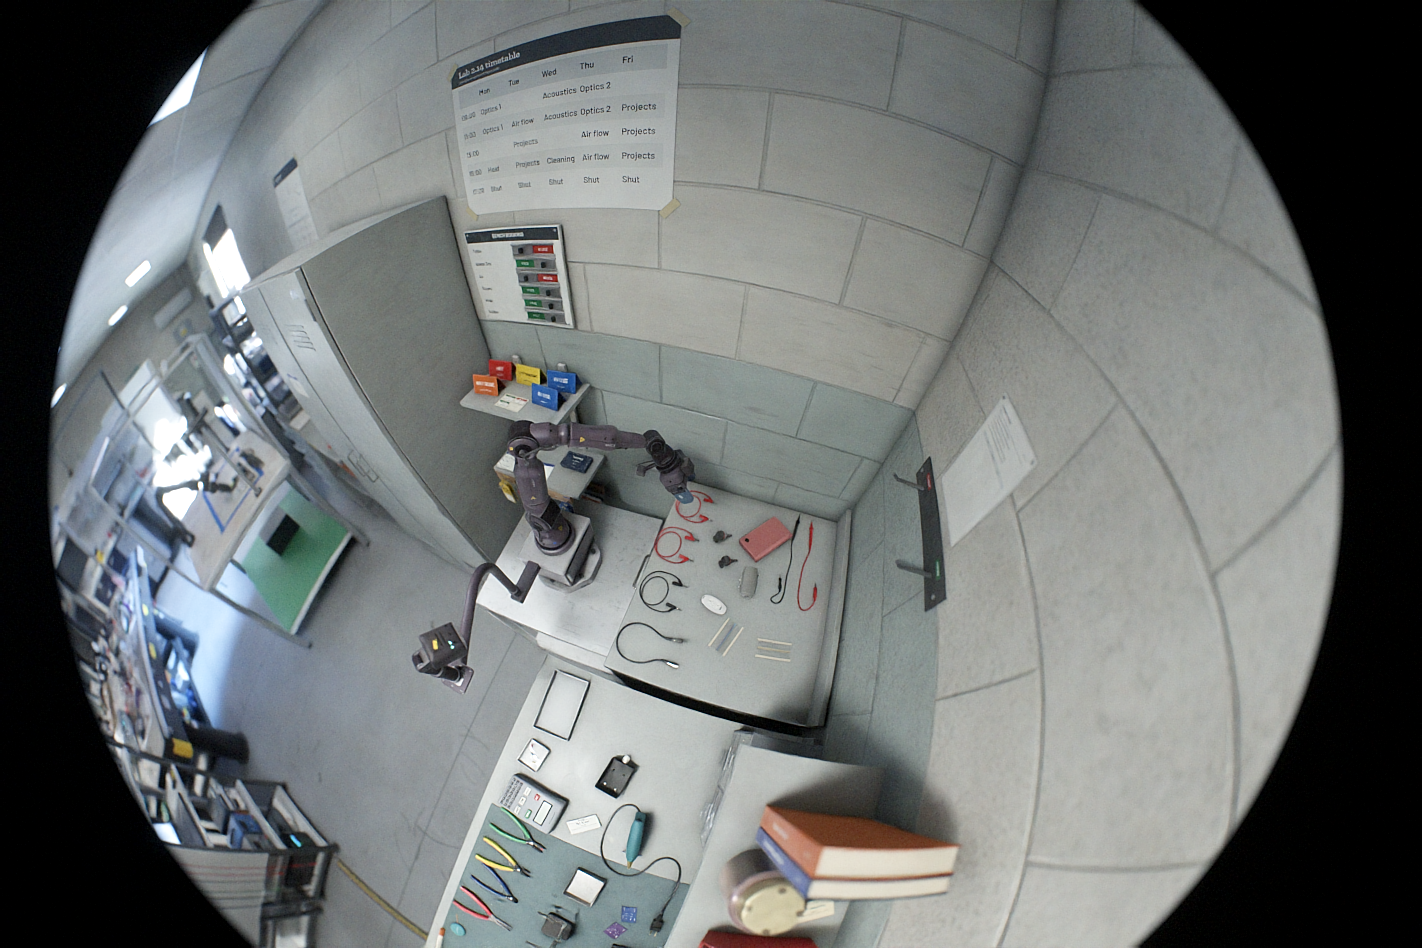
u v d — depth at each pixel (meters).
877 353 0.728
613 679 1.608
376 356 0.679
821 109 0.400
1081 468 0.253
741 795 0.382
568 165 0.584
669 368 0.951
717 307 0.775
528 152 0.566
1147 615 0.129
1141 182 0.103
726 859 0.318
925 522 0.609
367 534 1.953
